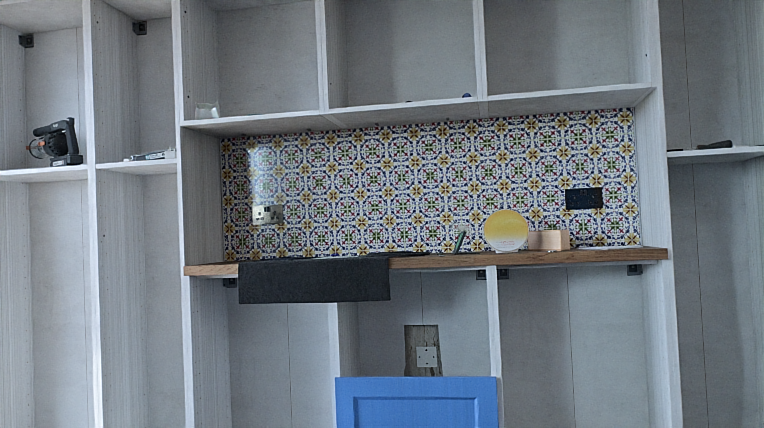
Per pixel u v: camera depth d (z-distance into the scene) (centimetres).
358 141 276.7
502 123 265.3
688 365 248.0
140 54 295.3
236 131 271.6
